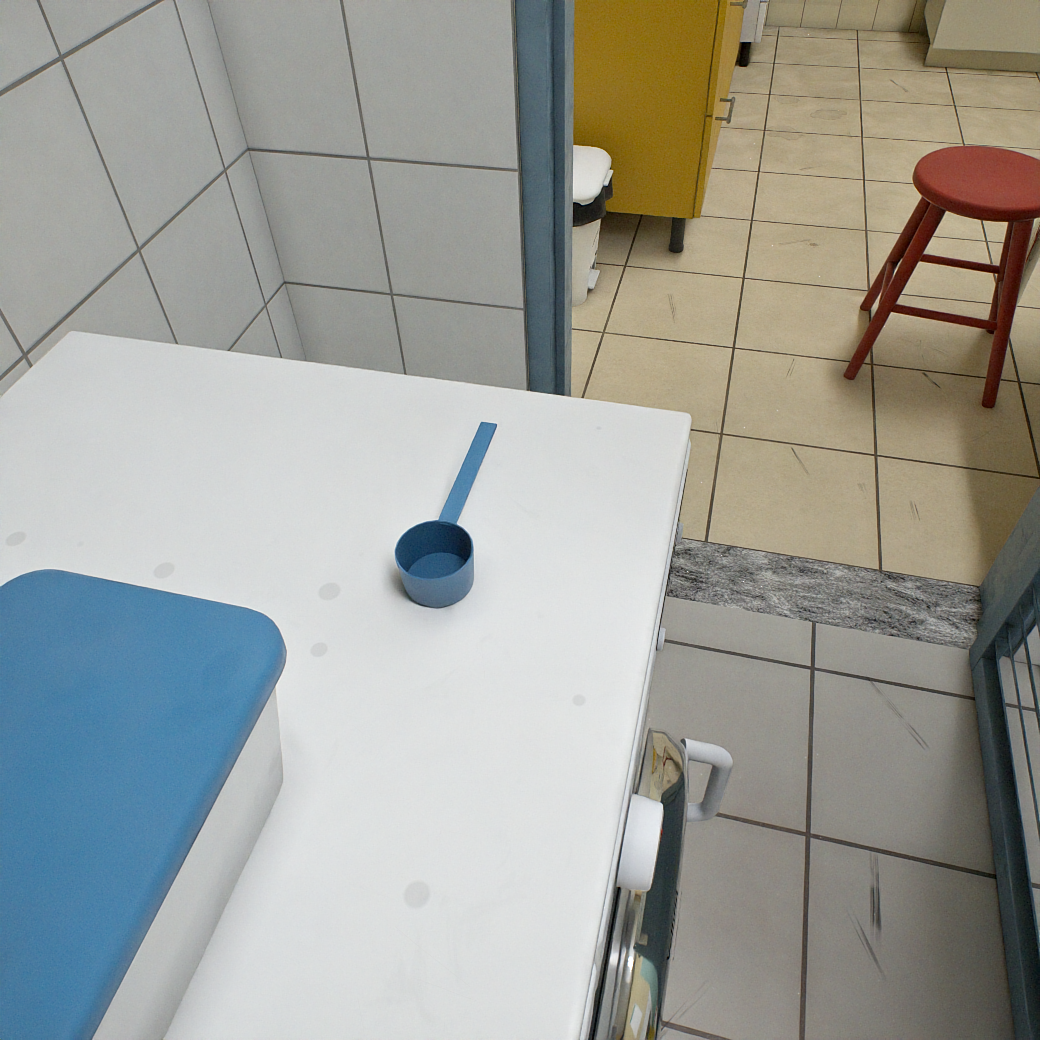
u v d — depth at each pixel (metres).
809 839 1.249
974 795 1.285
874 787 1.300
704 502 1.730
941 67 3.288
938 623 1.504
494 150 1.019
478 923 0.389
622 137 2.184
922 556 1.610
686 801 0.659
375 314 1.249
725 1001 1.108
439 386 0.663
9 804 0.316
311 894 0.400
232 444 0.625
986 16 3.095
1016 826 1.198
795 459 1.806
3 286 0.765
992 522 1.662
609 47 2.035
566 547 0.544
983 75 3.218
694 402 1.949
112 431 0.641
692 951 1.151
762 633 1.504
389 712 0.466
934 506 1.697
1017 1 3.039
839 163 2.753
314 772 0.443
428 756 0.447
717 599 1.559
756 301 2.223
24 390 0.681
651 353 2.084
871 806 1.280
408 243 1.145
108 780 0.321
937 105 3.041
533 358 1.244
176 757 0.327
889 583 1.569
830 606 1.538
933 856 1.225
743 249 2.405
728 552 1.636
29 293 0.795
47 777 0.323
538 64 0.941
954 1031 1.074
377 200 1.109
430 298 1.203
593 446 0.609
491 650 0.492
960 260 1.971
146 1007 0.328
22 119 0.755
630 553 0.538
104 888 0.294
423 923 0.389
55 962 0.277
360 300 1.238
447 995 0.369
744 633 1.505
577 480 0.585
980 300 2.187
